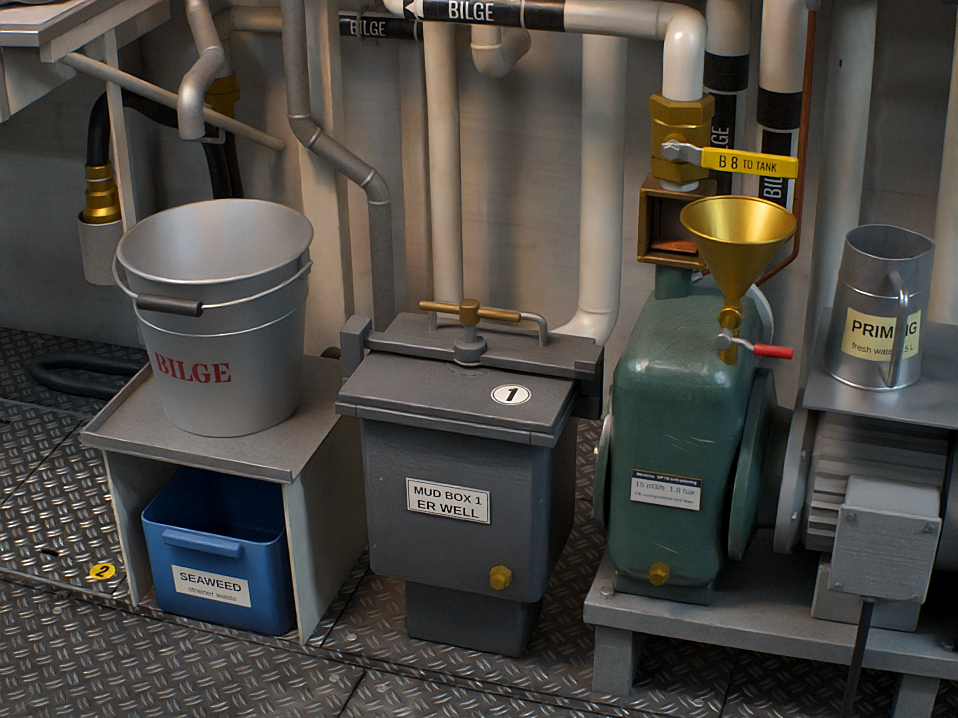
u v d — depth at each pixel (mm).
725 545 1760
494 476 1773
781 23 1688
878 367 1598
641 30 1660
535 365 1781
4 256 2765
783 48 1703
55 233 2695
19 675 1935
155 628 2033
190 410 1909
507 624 1943
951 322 1892
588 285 2040
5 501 2321
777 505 1726
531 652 1985
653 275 2352
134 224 1996
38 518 2272
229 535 2224
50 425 2522
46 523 2260
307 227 1906
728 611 1799
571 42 2195
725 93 1834
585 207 1986
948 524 1640
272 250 2004
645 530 1744
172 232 1980
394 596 2099
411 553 1878
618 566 1801
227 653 1987
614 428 1714
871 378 1605
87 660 1968
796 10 1681
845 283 1589
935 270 1868
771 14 1692
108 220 1968
